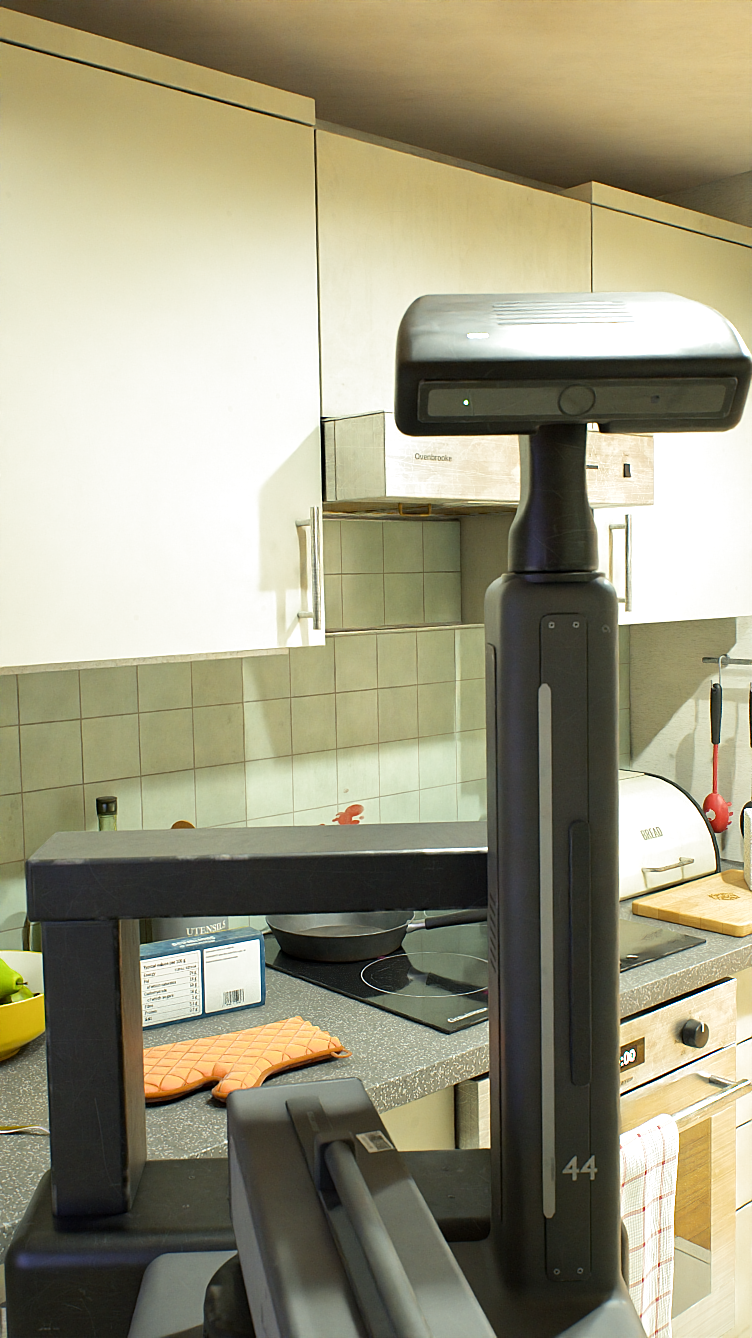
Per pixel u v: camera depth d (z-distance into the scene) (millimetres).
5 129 1451
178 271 1612
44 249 1490
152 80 1574
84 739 1915
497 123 2202
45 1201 989
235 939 1770
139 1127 1024
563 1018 841
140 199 1571
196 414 1640
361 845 969
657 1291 1802
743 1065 2120
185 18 1762
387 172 1835
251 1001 1788
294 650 2172
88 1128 961
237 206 1666
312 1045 1579
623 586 2244
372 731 2299
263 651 1790
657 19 1795
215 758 2074
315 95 2056
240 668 2099
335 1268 620
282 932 1978
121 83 1546
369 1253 585
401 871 950
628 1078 1843
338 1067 1570
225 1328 748
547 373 754
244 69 1945
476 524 2391
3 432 1467
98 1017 955
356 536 2252
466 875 952
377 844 971
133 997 1008
